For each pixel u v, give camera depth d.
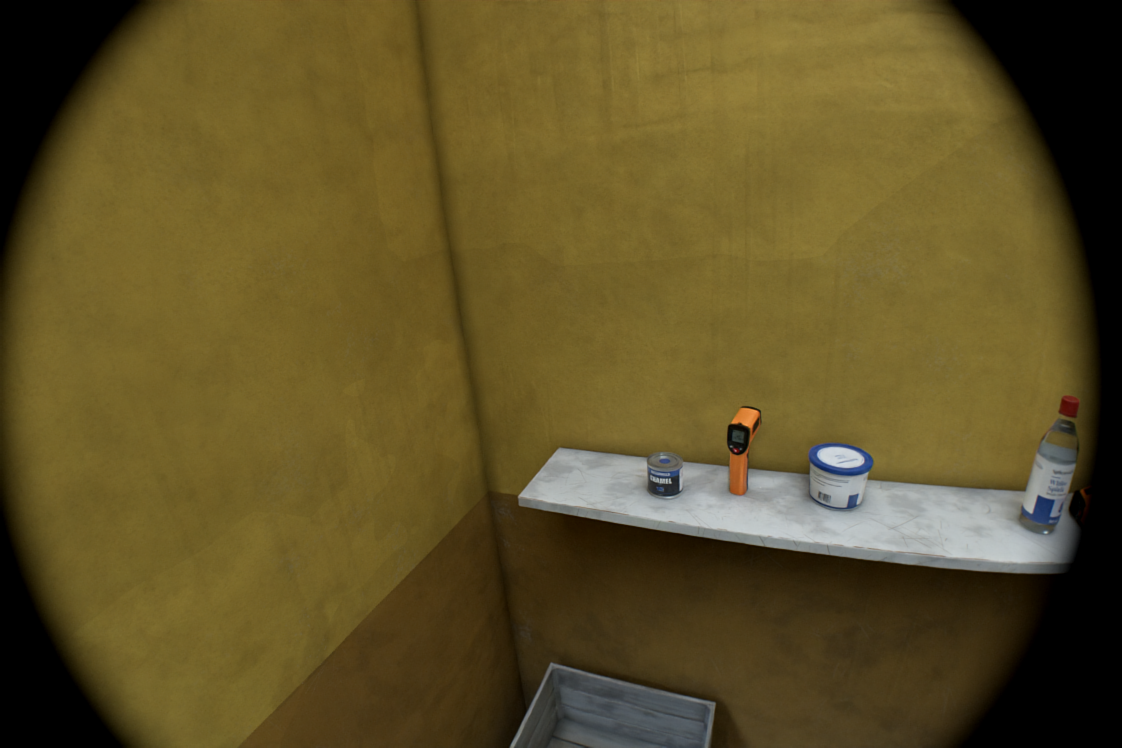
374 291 0.965
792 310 0.918
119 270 0.548
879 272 0.832
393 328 1.020
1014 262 0.728
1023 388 0.781
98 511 0.534
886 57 0.711
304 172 0.795
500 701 1.533
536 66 0.956
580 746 1.437
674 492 0.980
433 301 1.138
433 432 1.161
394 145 0.989
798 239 0.872
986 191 0.714
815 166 0.819
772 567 1.118
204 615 0.662
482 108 1.033
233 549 0.709
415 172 1.055
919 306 0.821
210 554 0.675
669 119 0.892
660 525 0.925
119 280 0.549
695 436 1.089
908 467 0.918
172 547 0.622
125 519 0.565
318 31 0.786
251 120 0.695
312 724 0.842
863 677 1.112
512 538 1.438
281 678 0.785
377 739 1.005
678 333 1.026
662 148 0.916
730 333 0.982
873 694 1.115
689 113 0.874
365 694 0.973
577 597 1.412
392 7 0.942
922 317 0.824
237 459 0.715
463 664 1.323
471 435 1.313
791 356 0.947
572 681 1.450
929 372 0.848
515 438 1.305
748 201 0.886
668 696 1.318
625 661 1.424
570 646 1.499
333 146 0.846
